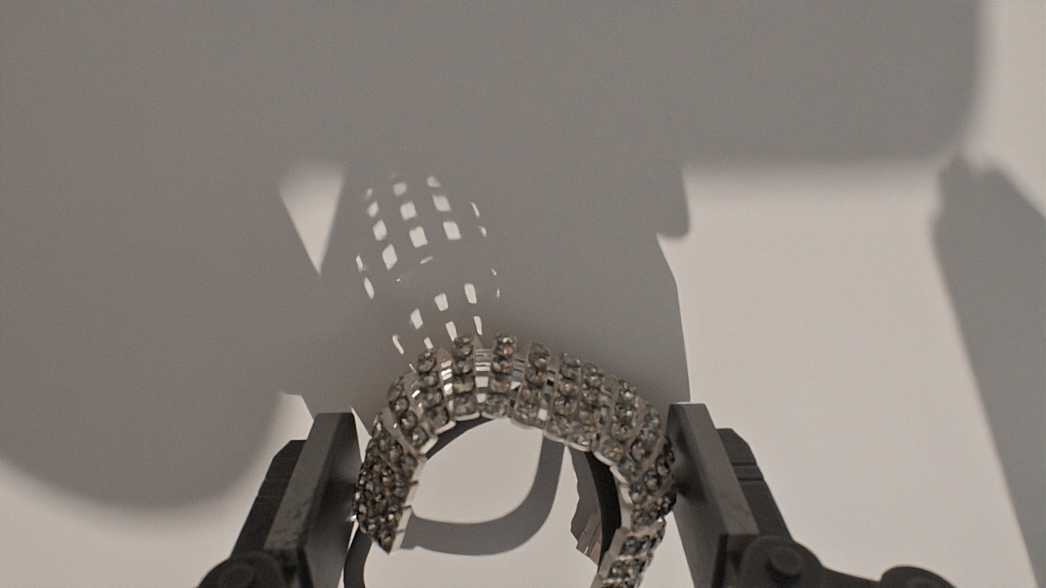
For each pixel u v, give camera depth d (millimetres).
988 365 154
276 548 109
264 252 151
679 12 147
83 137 149
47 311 152
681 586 158
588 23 147
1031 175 150
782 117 149
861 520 157
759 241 151
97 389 153
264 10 147
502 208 150
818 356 153
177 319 152
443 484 156
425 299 152
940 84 148
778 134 149
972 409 155
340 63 148
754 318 153
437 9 147
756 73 148
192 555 157
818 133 149
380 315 152
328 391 154
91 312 152
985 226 151
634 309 152
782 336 153
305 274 151
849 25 147
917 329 153
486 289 152
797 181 150
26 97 148
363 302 152
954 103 149
